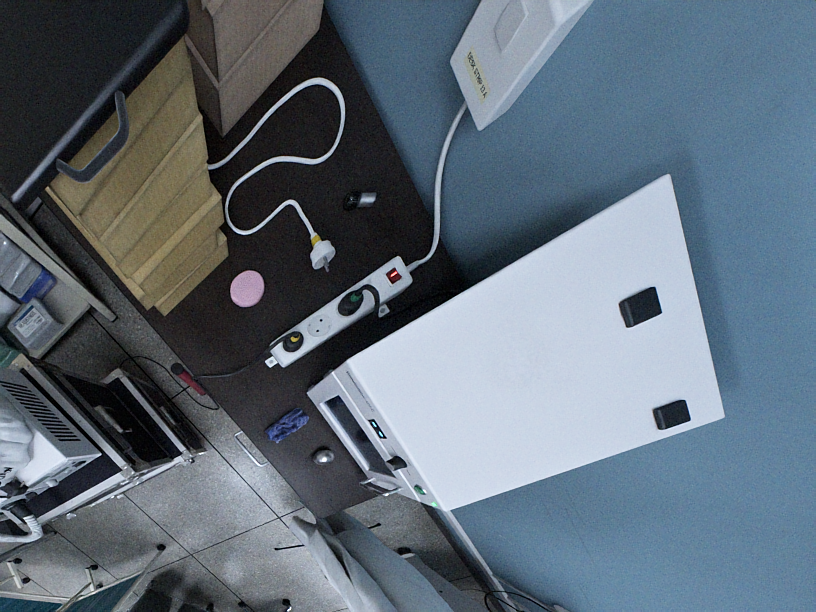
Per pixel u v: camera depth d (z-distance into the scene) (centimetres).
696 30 18.9
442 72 29.8
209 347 51.8
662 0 19.1
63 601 213.5
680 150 22.3
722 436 32.0
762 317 24.5
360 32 32.9
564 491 56.8
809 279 21.7
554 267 23.9
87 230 33.8
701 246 24.5
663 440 36.9
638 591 59.6
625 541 53.2
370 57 33.7
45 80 19.5
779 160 19.6
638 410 27.7
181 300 48.9
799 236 20.9
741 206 21.9
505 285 24.9
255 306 47.7
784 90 18.1
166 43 18.3
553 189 29.2
